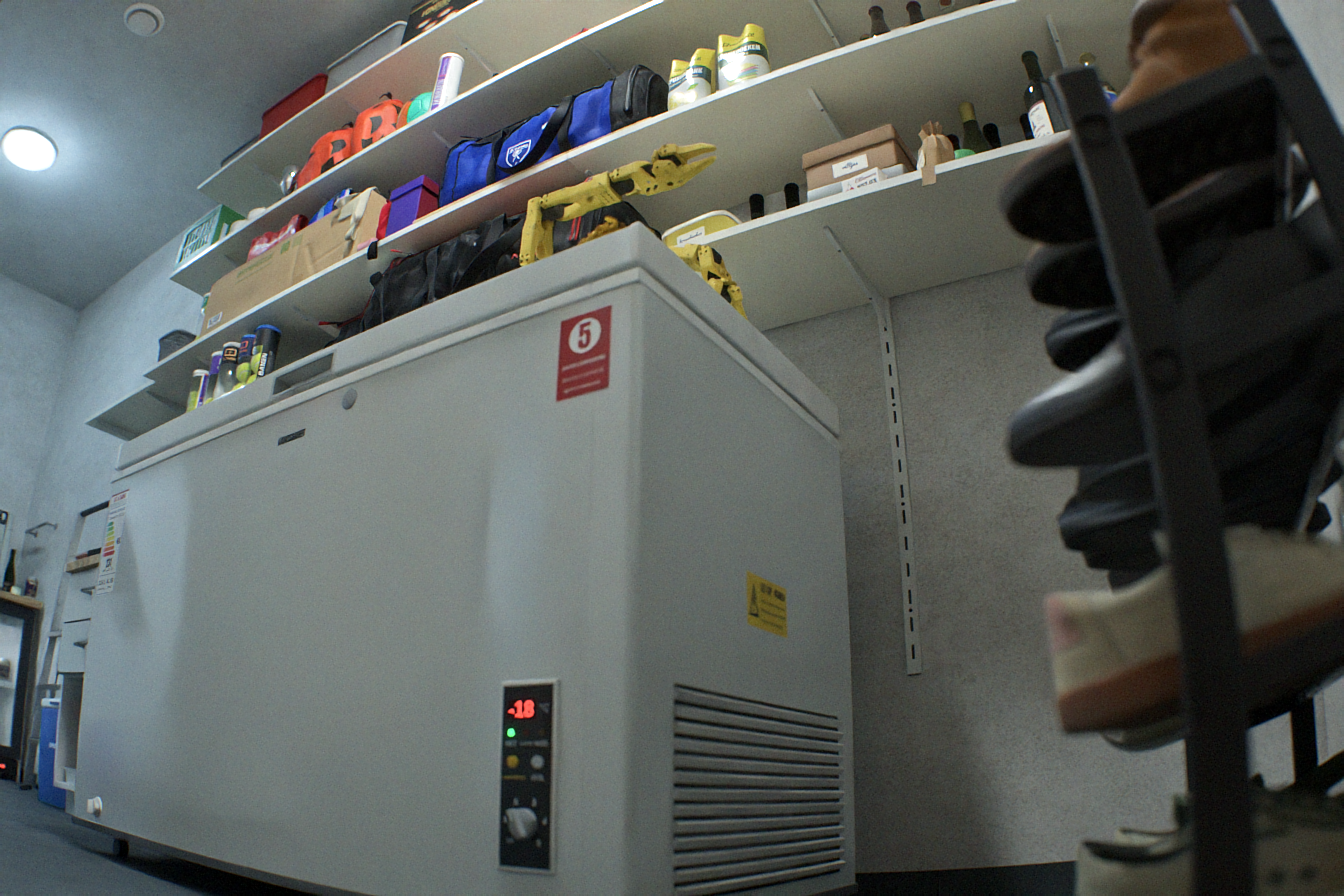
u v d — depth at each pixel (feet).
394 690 3.527
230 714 4.095
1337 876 1.089
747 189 6.682
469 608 3.444
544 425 3.531
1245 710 1.148
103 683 4.969
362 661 3.678
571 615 3.180
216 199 10.566
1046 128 4.694
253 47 9.595
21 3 8.083
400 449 3.955
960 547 5.205
